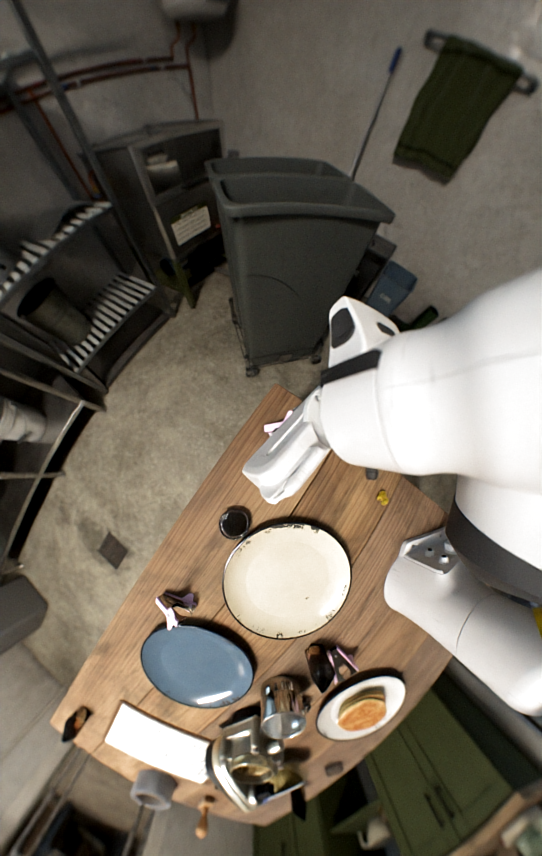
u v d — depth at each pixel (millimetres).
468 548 79
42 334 745
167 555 253
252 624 228
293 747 180
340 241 373
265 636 221
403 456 74
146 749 153
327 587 252
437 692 505
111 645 211
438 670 220
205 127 352
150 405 1061
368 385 79
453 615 140
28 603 663
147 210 537
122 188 448
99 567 867
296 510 276
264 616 238
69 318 655
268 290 523
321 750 178
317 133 473
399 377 65
